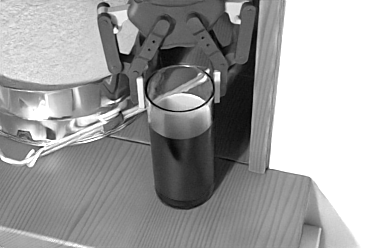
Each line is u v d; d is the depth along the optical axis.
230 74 0.824
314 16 0.566
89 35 0.760
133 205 0.685
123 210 0.681
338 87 0.613
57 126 0.725
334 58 0.591
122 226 0.667
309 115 0.648
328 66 0.599
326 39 0.579
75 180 0.711
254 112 0.649
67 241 0.657
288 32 0.585
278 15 0.561
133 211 0.680
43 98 0.694
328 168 0.693
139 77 0.598
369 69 0.589
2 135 0.756
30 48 0.796
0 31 0.772
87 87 0.695
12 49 0.748
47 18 0.783
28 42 0.754
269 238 0.652
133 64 0.585
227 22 0.899
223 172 0.713
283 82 0.627
